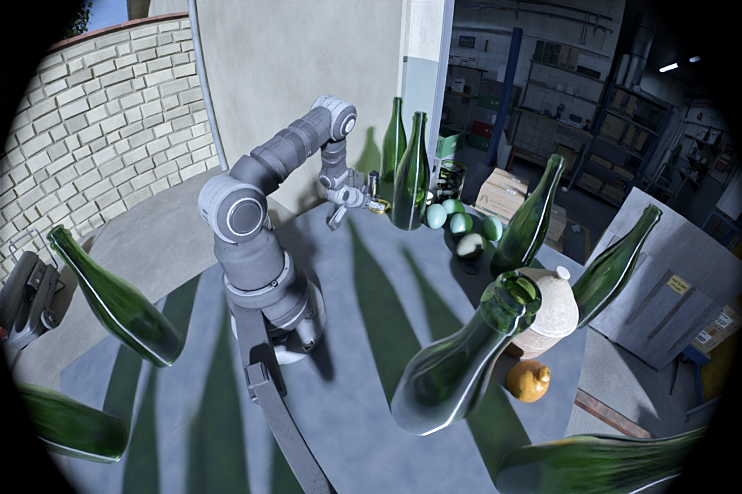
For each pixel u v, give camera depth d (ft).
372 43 2.433
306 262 1.752
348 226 2.090
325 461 0.823
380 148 3.355
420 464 0.819
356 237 1.982
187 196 7.523
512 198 5.025
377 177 2.290
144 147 6.459
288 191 6.149
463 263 1.765
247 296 0.913
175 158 7.774
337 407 1.022
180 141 7.571
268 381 0.687
